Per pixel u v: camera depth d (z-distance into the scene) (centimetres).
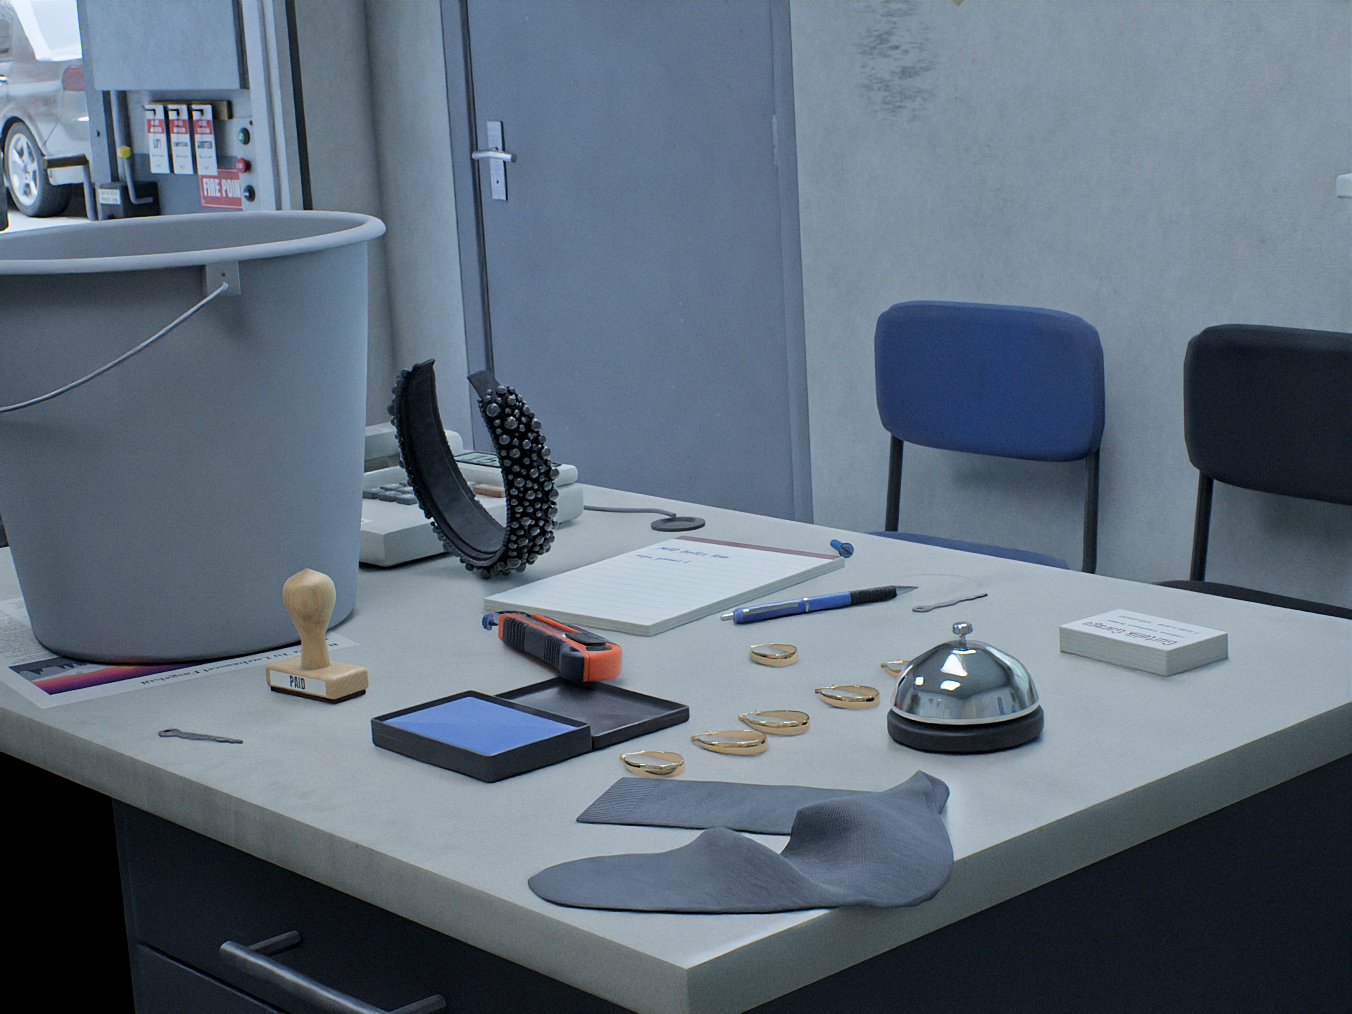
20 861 247.7
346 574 165.1
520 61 461.8
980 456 392.0
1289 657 146.5
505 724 137.2
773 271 421.8
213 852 139.4
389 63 489.4
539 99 459.8
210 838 139.3
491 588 174.1
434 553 183.3
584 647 148.0
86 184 556.3
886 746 134.2
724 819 123.2
